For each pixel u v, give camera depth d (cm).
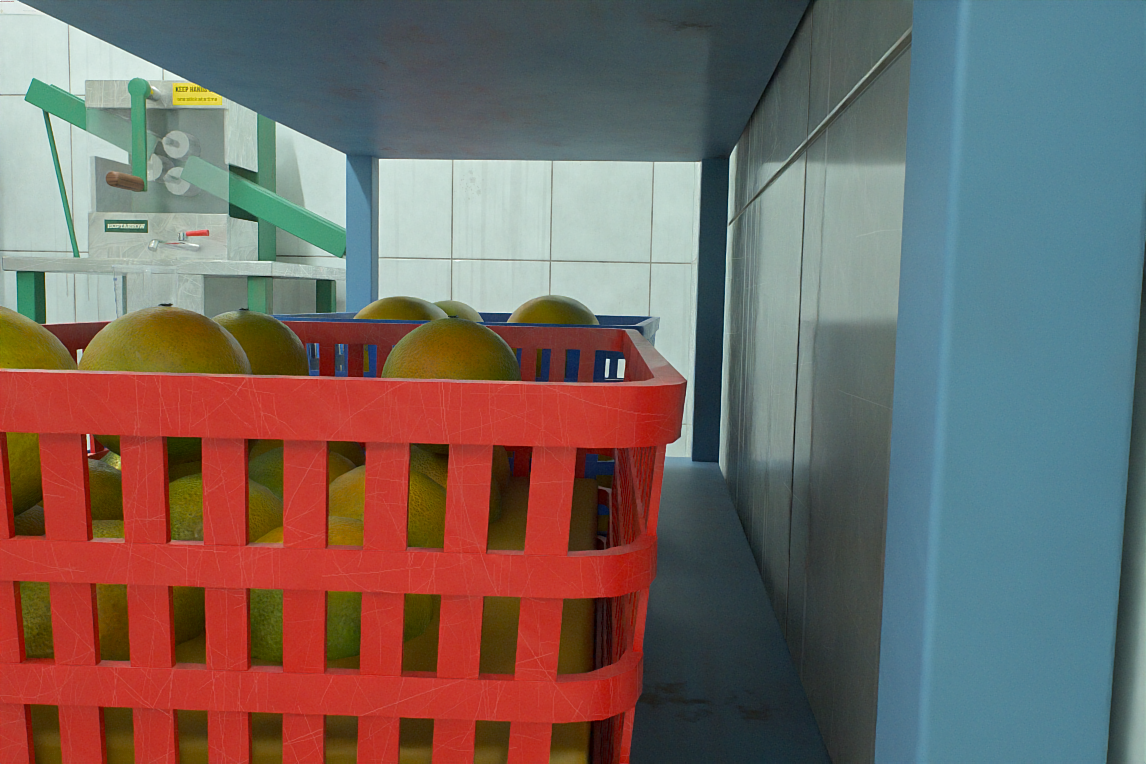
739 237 98.9
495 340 46.2
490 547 44.0
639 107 81.8
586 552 22.6
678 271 237.6
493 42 61.9
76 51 245.9
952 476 16.1
